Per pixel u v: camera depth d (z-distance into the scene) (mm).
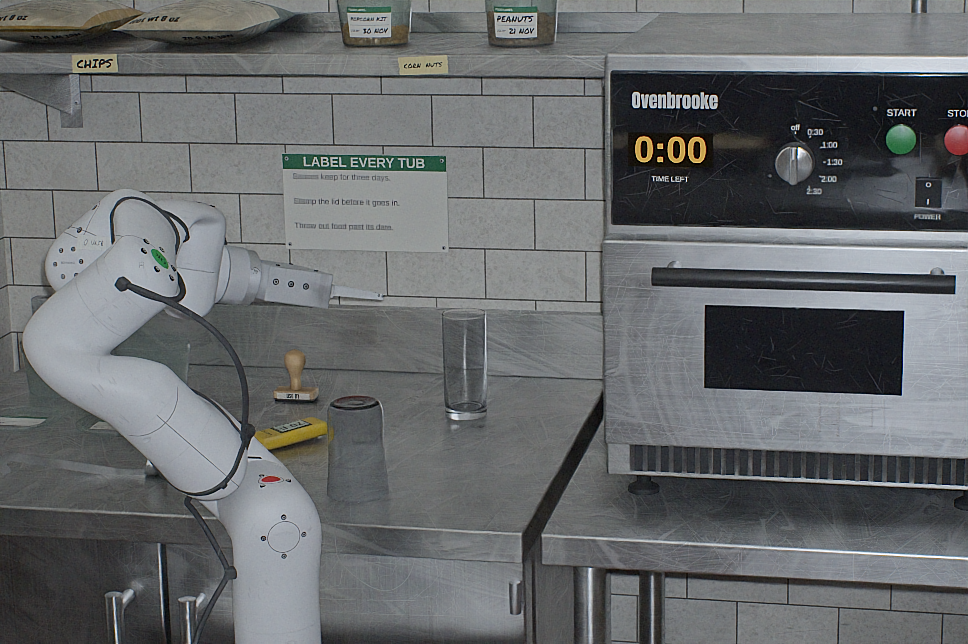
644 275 2394
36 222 3236
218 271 2494
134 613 2576
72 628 2600
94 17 2900
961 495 2519
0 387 3097
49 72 2852
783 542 2366
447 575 2475
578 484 2589
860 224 2366
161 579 2558
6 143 3216
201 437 2134
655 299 2398
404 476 2634
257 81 3107
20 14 2886
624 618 3187
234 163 3145
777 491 2547
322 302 2610
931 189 2333
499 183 3066
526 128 3037
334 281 3156
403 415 2909
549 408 2930
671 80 2372
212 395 3031
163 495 2576
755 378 2394
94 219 2208
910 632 3096
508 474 2634
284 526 2166
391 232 3114
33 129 3201
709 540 2378
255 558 2175
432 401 2977
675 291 2390
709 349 2397
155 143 3164
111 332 2124
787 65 2352
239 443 2169
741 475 2473
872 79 2324
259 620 2199
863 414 2378
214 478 2146
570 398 2979
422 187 3087
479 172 3068
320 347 3156
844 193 2361
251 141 3131
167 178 3173
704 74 2362
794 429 2399
